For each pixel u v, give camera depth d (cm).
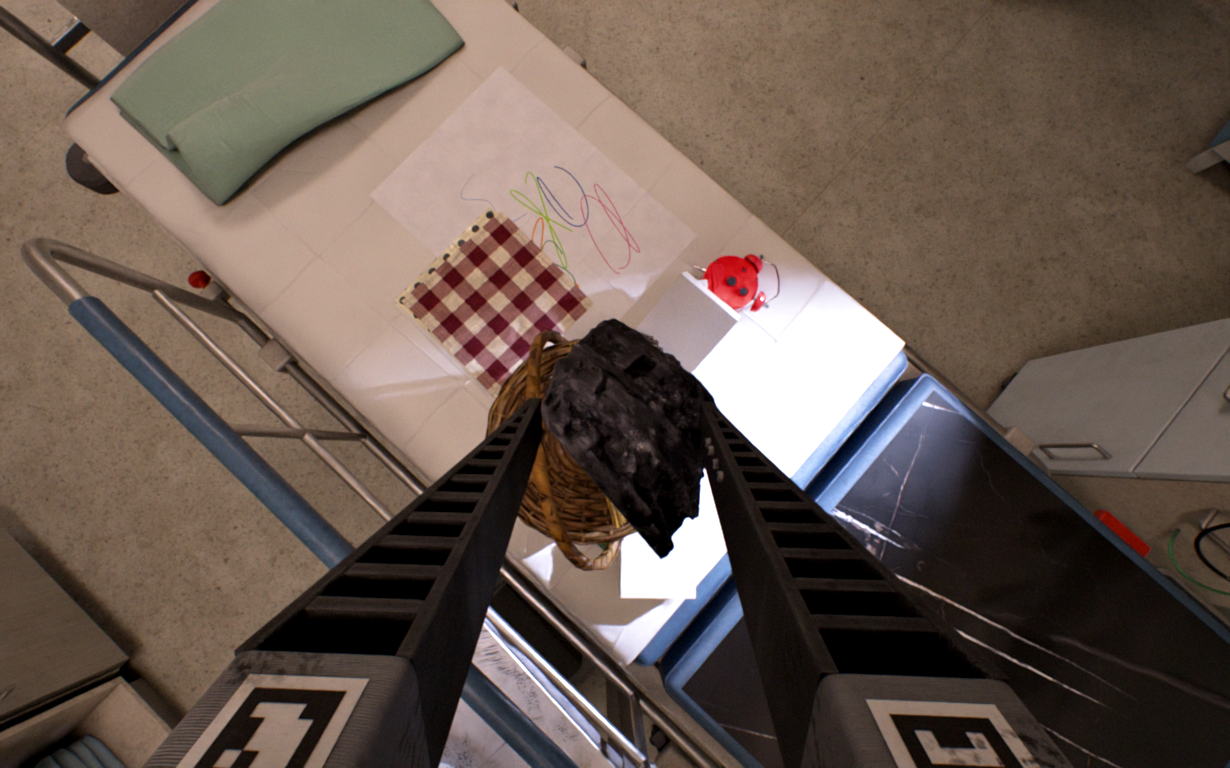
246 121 74.0
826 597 8.0
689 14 175.1
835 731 6.0
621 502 14.5
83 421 158.6
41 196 166.1
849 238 167.2
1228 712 74.0
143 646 151.9
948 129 171.5
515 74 83.3
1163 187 170.1
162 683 150.8
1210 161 165.0
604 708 151.3
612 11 174.9
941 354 163.4
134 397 159.6
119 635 152.1
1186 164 170.5
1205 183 170.4
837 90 172.6
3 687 113.0
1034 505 76.8
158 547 154.9
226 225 80.1
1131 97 173.4
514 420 14.9
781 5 175.7
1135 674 74.4
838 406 78.1
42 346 161.0
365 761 5.5
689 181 81.4
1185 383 102.1
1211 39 175.9
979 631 74.8
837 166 169.8
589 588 74.7
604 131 82.3
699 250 80.5
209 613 153.0
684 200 81.2
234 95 75.4
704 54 173.5
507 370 77.9
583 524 57.4
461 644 8.6
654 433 15.3
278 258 79.7
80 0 78.9
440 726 7.7
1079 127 172.0
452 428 77.2
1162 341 115.6
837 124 171.3
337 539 51.7
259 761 5.3
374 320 78.9
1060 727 73.6
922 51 174.4
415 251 80.1
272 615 153.1
